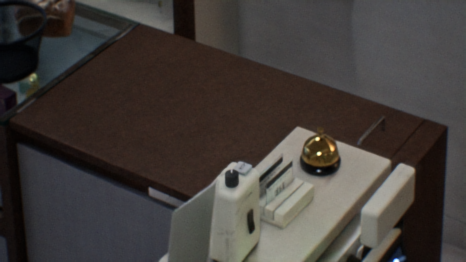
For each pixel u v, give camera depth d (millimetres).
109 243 3016
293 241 2195
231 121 3030
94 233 3037
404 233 2876
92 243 3054
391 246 2060
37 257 3202
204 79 3201
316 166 2358
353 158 2404
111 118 3057
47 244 3160
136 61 3289
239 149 2928
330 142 2367
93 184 2981
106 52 3334
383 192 2026
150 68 3256
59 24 3376
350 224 2346
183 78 3208
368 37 4164
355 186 2327
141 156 2915
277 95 3125
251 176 2123
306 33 4310
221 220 2104
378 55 4164
